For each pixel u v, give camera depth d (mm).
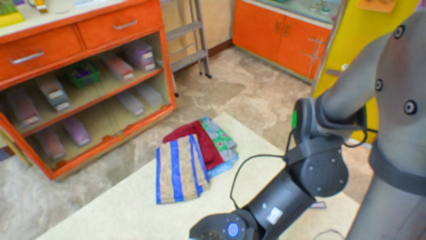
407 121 130
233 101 1956
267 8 2007
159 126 1765
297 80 2151
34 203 1348
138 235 493
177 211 528
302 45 1939
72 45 1074
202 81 2159
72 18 1009
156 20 1303
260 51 2291
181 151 588
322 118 295
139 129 1701
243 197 549
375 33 616
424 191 143
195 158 572
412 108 124
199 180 554
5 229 1247
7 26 940
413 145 135
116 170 1498
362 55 215
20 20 962
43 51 1008
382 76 152
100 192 1391
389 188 161
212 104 1933
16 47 937
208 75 2165
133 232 497
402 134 137
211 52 2436
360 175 1450
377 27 606
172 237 489
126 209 532
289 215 335
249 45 2356
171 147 600
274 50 2166
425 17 122
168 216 520
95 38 1128
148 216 521
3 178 1466
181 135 627
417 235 163
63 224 510
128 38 1240
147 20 1266
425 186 142
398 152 145
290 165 382
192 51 2243
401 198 156
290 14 1883
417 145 133
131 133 1606
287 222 339
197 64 2363
